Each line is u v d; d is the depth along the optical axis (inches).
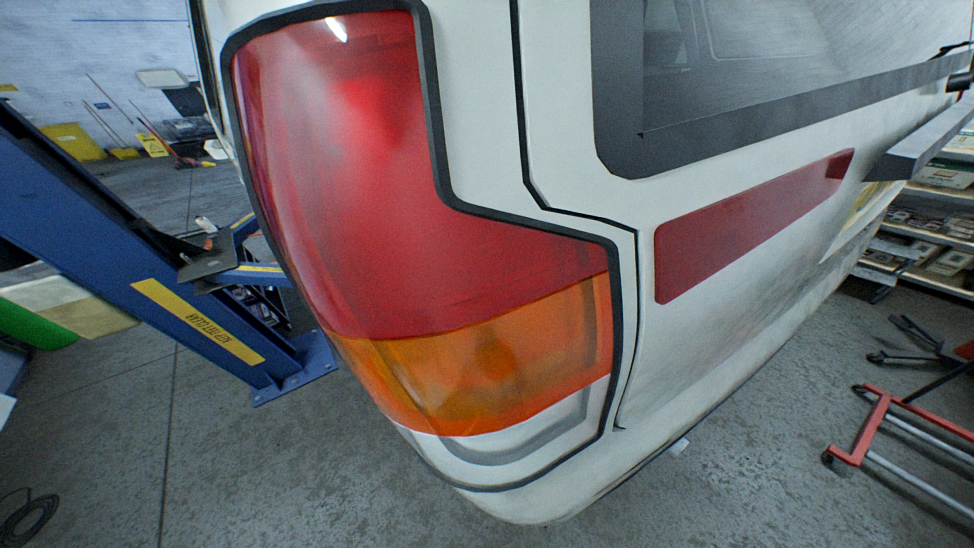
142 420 73.48
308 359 85.77
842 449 63.12
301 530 55.43
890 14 34.75
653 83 36.50
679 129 7.59
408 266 7.21
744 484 58.78
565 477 14.33
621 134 6.88
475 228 7.29
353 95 6.41
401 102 6.33
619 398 12.14
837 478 59.05
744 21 111.19
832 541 51.76
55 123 262.93
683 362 13.49
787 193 10.70
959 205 96.26
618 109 6.74
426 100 5.23
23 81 243.73
